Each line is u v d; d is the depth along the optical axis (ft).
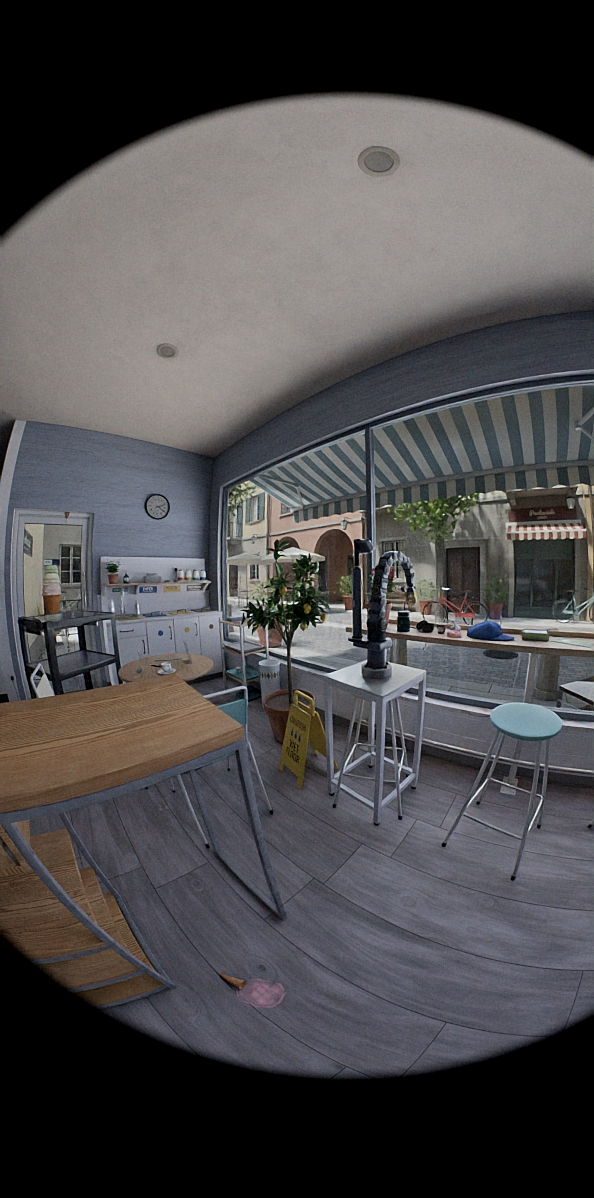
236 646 9.284
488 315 4.111
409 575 5.371
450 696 5.771
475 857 2.832
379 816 3.793
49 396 4.524
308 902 2.263
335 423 7.325
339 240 2.622
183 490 10.945
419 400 5.747
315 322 4.789
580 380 3.647
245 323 4.560
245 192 1.353
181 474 10.782
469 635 4.613
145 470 9.410
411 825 3.734
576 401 5.097
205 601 12.081
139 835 2.784
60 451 6.386
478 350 4.724
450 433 7.901
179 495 10.811
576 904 1.393
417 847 3.231
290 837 3.478
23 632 4.188
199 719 1.894
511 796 4.026
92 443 7.385
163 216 1.312
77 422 6.437
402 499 11.520
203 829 3.344
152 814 3.354
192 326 4.275
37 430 5.409
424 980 1.011
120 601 8.827
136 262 2.049
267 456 9.285
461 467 9.426
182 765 1.456
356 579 4.587
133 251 1.770
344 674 4.576
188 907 1.801
